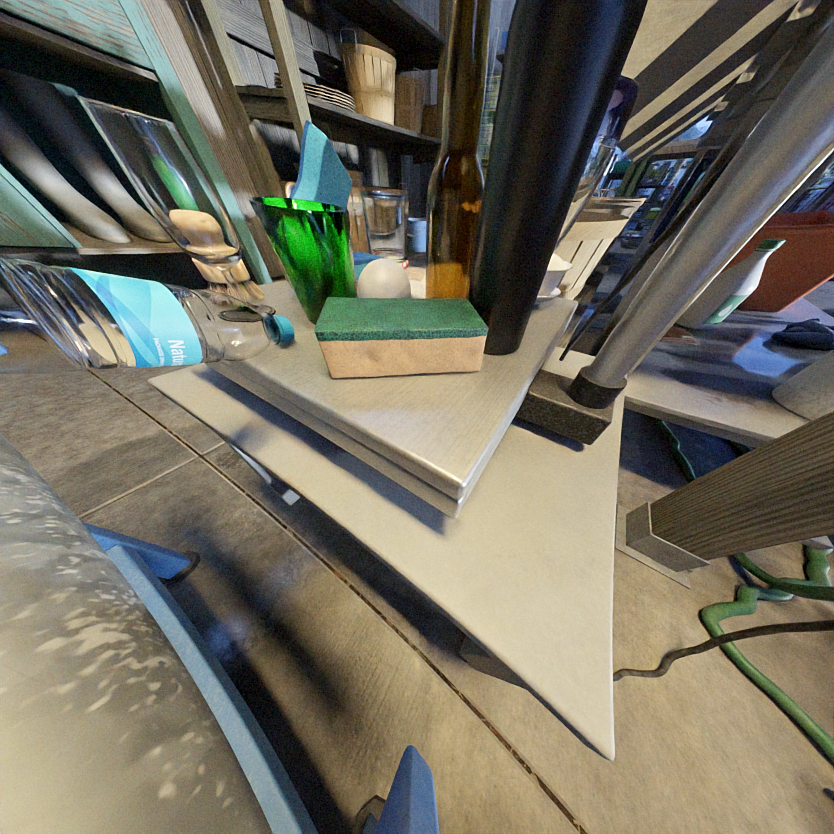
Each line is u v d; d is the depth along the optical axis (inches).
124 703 2.81
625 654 18.73
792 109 5.65
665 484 29.63
